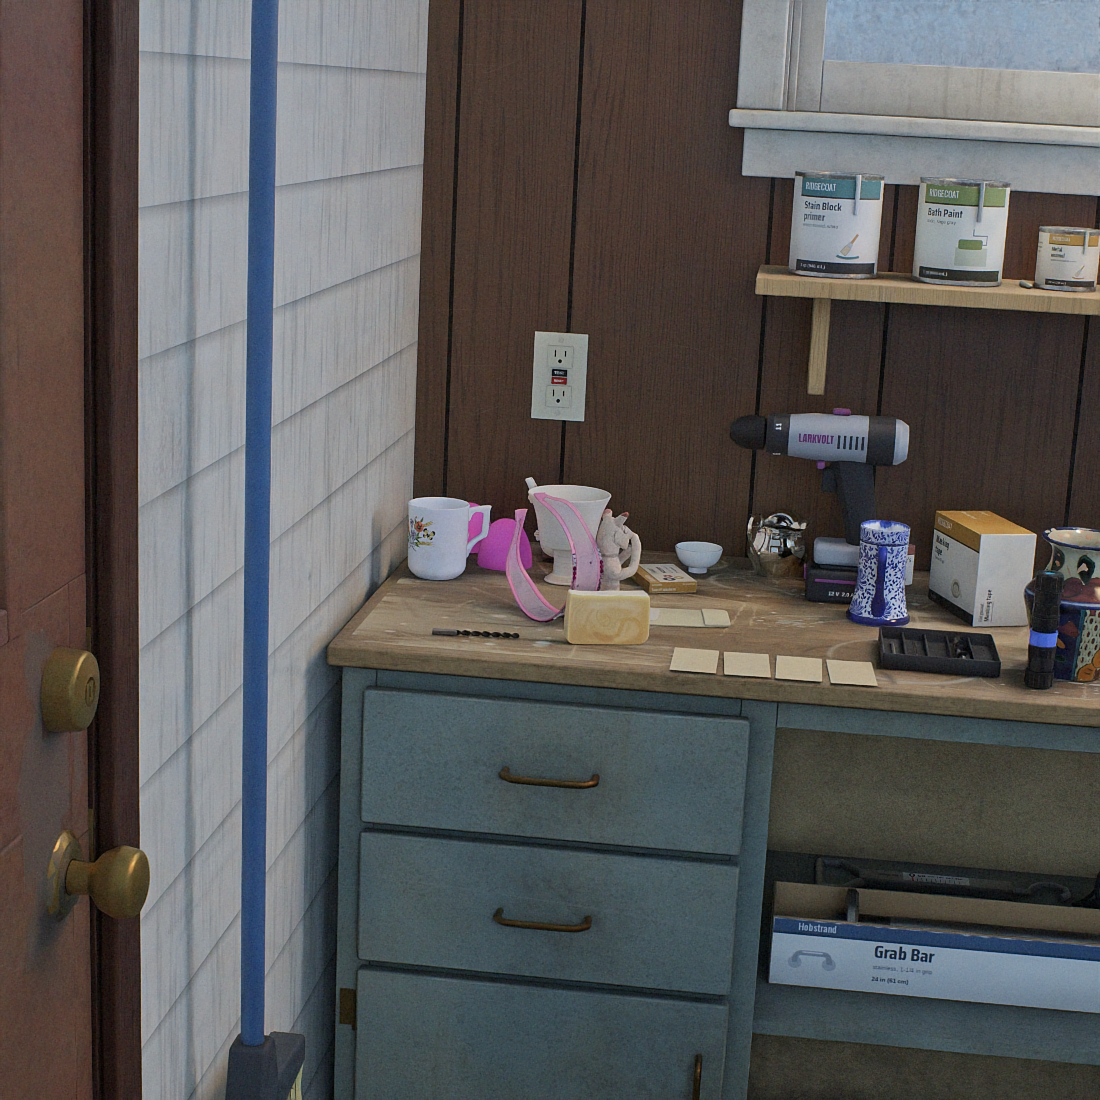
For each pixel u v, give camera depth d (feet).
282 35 5.948
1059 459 8.236
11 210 3.995
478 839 6.973
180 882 5.552
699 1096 6.942
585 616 6.963
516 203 8.289
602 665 6.755
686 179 8.176
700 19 8.024
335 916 7.669
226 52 5.393
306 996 7.260
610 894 6.919
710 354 8.327
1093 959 7.208
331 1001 7.708
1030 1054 6.990
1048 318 8.112
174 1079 5.628
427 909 7.022
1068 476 8.247
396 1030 7.146
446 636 7.017
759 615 7.505
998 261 7.679
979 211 7.562
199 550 5.503
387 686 6.923
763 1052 8.956
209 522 5.580
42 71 4.132
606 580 7.214
